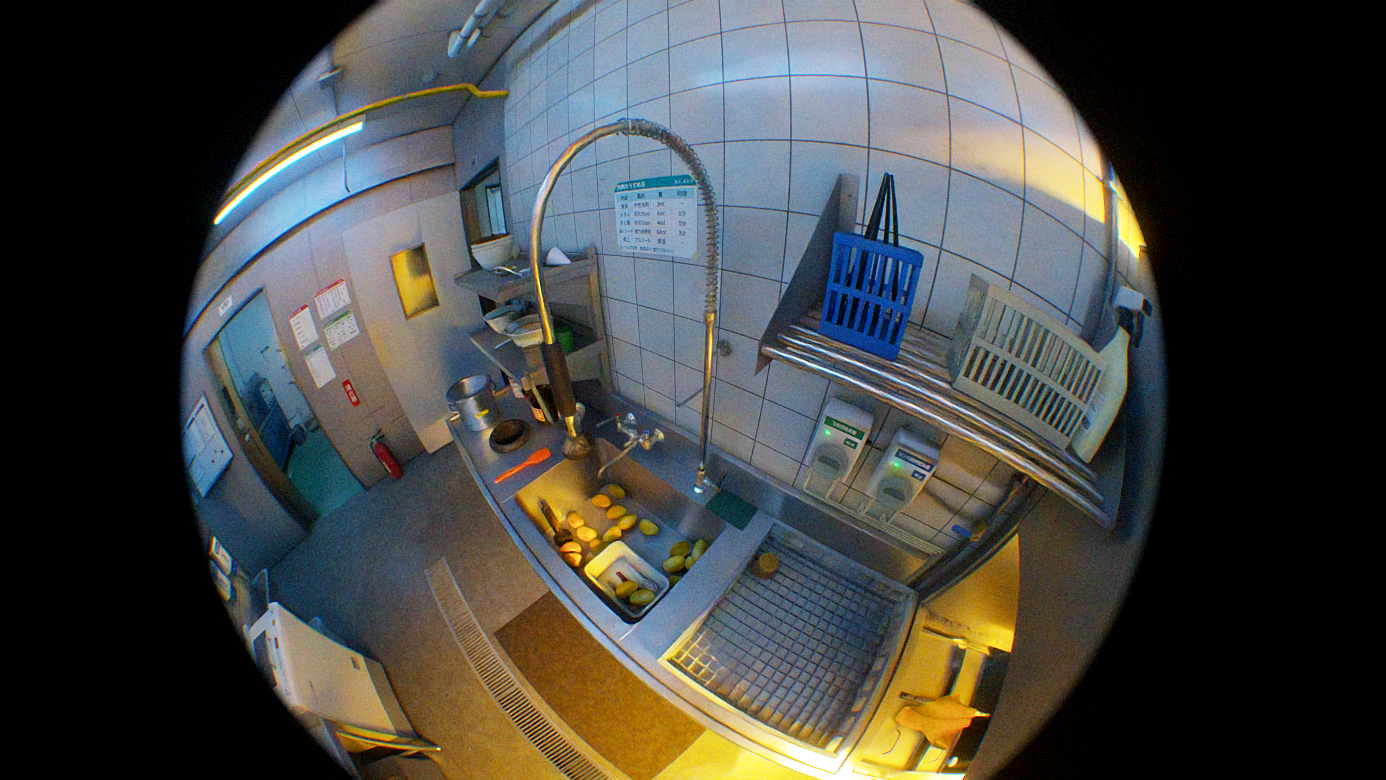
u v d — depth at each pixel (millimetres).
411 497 1754
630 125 299
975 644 403
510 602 1271
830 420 576
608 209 786
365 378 1556
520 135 857
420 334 1774
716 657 564
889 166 320
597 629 608
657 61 423
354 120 409
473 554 1478
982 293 205
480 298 2107
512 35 492
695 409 958
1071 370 123
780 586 699
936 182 277
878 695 385
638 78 479
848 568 723
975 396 243
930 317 402
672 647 521
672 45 375
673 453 1109
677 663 544
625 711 860
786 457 795
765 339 340
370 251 1197
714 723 406
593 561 969
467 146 1208
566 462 1140
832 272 315
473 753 471
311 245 794
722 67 369
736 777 545
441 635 998
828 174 401
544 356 380
